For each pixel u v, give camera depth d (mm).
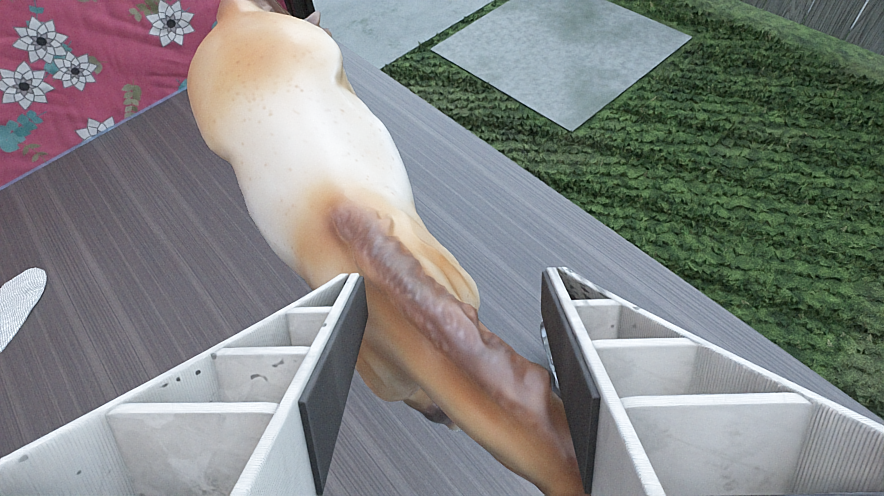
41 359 491
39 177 640
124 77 654
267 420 67
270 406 68
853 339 1270
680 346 77
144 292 525
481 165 582
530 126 1803
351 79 693
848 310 1314
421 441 416
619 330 93
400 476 402
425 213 550
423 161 593
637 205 1567
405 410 431
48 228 589
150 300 518
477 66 2009
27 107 602
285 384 83
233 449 69
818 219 1479
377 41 2174
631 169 1650
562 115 1809
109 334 500
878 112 1695
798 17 1919
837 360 1245
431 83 1988
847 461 61
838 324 1296
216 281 524
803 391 64
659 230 1508
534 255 507
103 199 607
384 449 415
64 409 459
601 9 2153
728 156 1645
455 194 561
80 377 476
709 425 65
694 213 1531
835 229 1450
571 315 88
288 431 66
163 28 650
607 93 1853
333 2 2386
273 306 501
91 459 67
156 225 576
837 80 1789
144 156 644
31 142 626
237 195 590
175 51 677
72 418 454
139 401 72
